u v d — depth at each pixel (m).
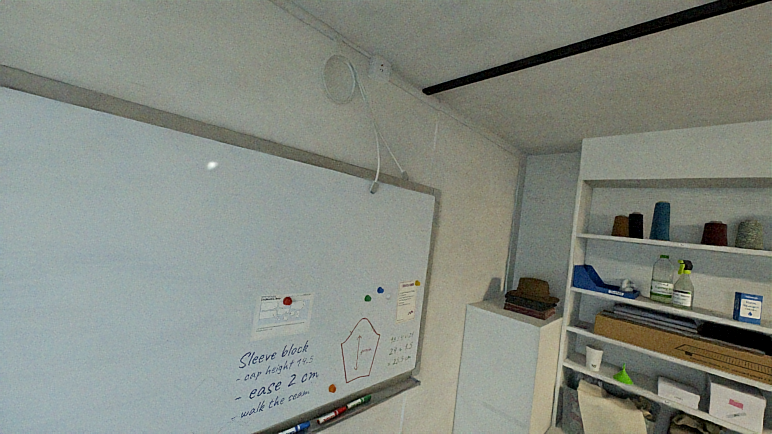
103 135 0.688
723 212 1.660
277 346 1.025
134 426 0.766
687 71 1.108
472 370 1.869
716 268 1.658
